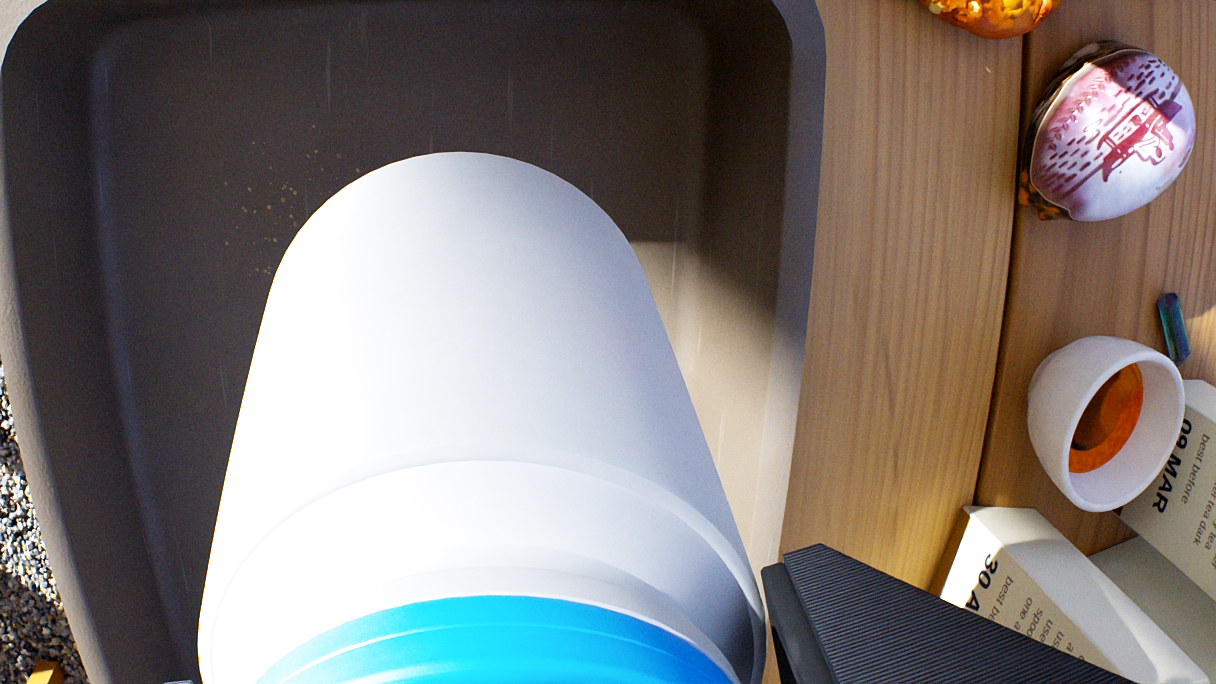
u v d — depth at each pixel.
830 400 0.300
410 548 0.058
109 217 0.242
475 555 0.057
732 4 0.221
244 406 0.090
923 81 0.270
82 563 0.225
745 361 0.245
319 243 0.112
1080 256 0.299
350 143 0.248
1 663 1.237
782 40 0.209
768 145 0.223
